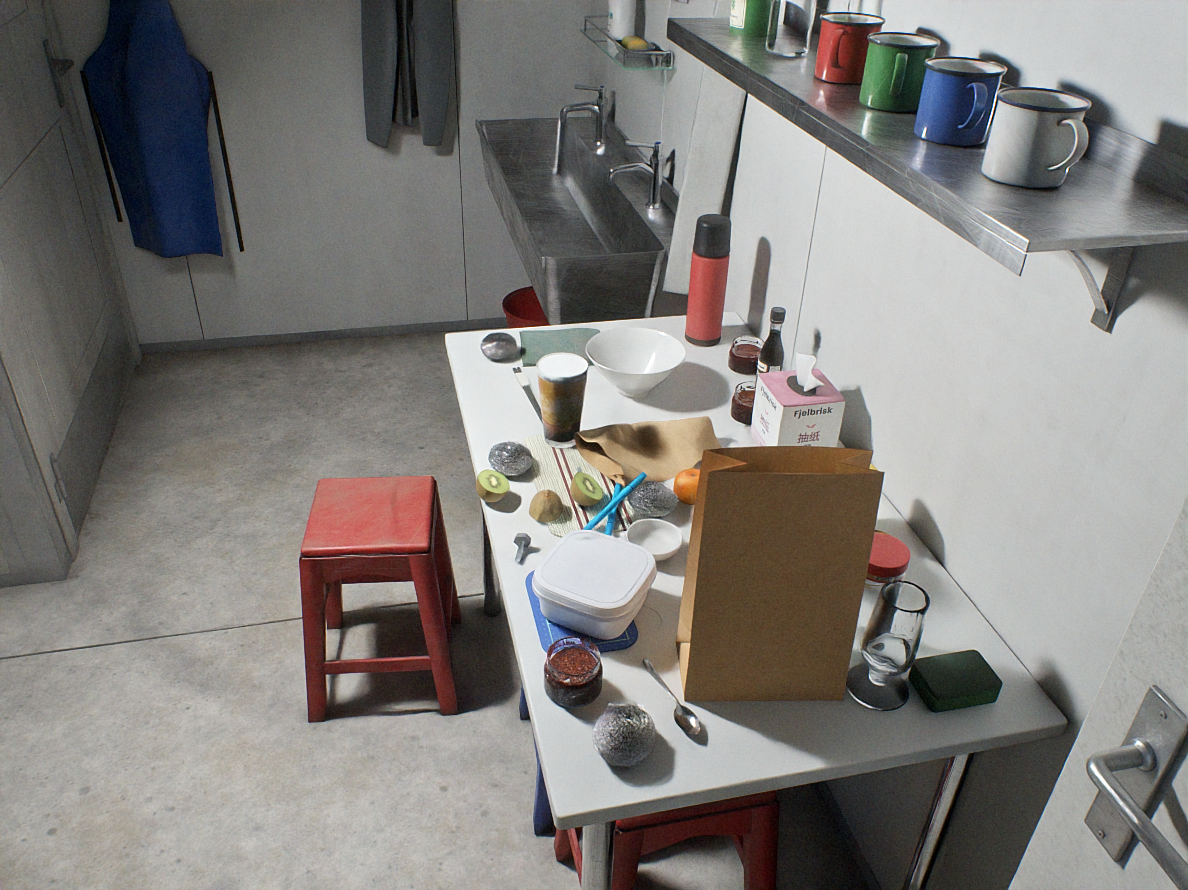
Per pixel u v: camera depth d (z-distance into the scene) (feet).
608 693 3.963
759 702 3.948
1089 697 3.807
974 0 4.061
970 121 3.442
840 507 3.507
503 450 5.220
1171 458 3.285
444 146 10.817
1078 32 3.503
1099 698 2.811
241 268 11.031
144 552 8.324
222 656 7.339
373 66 9.826
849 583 3.683
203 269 10.937
